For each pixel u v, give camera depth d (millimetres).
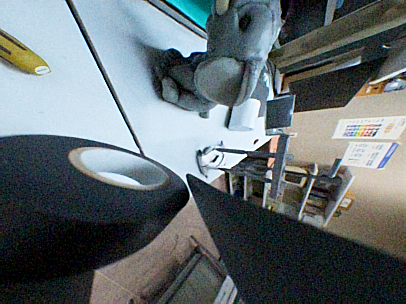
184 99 248
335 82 674
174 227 1388
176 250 1504
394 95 989
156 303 1325
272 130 973
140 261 1121
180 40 264
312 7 315
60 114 157
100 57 175
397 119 1029
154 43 225
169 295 1379
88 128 180
